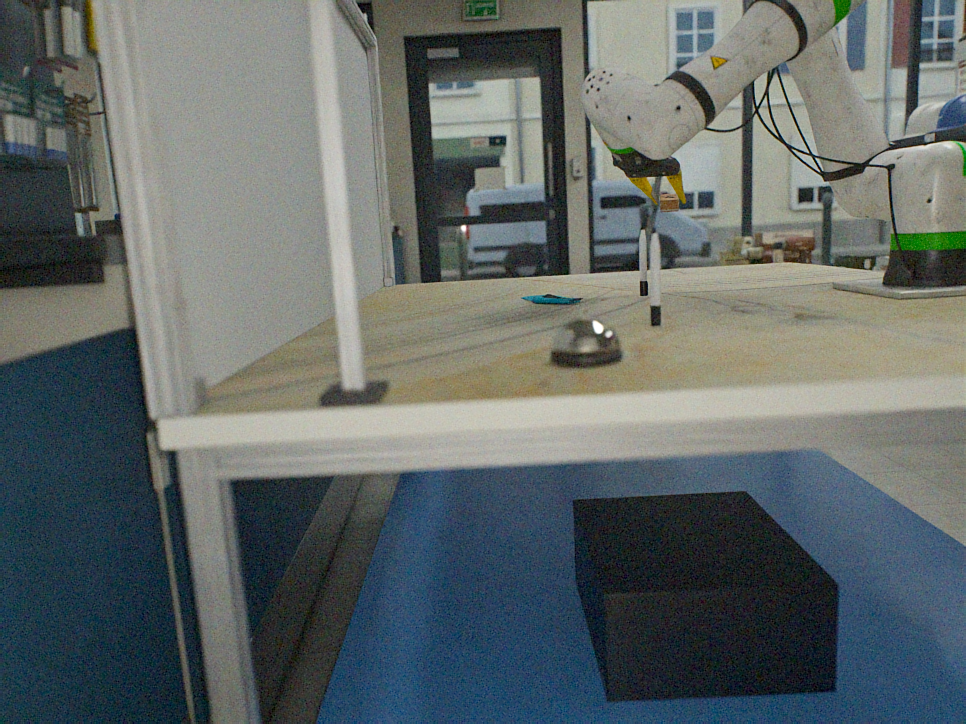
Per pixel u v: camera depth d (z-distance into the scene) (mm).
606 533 1217
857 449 2792
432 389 764
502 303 1590
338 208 703
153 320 689
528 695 1072
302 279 1293
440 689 1098
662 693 1041
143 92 653
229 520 758
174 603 1054
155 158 666
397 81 5022
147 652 950
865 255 4923
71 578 785
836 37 1421
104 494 865
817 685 1037
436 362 921
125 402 931
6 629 673
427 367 890
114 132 659
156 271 687
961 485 2380
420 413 702
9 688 672
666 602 1017
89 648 812
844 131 1451
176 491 1036
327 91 684
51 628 743
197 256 827
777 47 1218
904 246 1347
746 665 1032
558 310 1400
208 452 721
